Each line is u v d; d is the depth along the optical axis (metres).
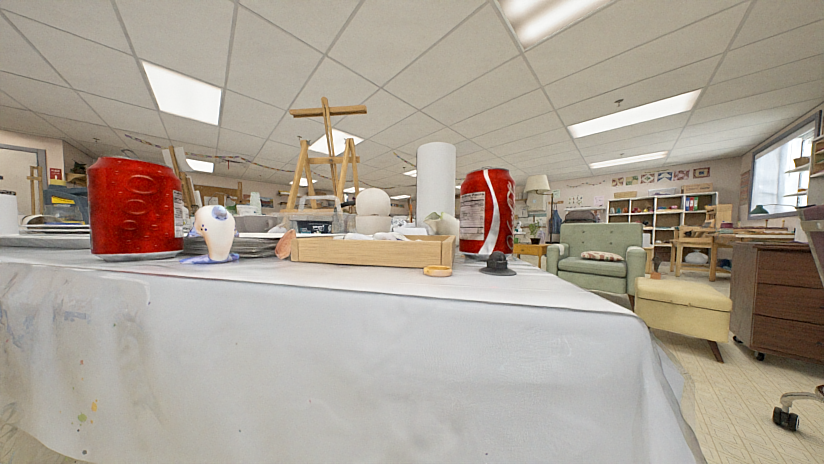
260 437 0.125
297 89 2.317
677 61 1.896
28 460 0.676
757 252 1.199
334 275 0.161
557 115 2.789
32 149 3.508
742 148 3.831
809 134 2.886
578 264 2.226
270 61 1.930
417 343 0.108
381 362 0.108
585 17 1.511
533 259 5.585
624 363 0.088
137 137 3.579
